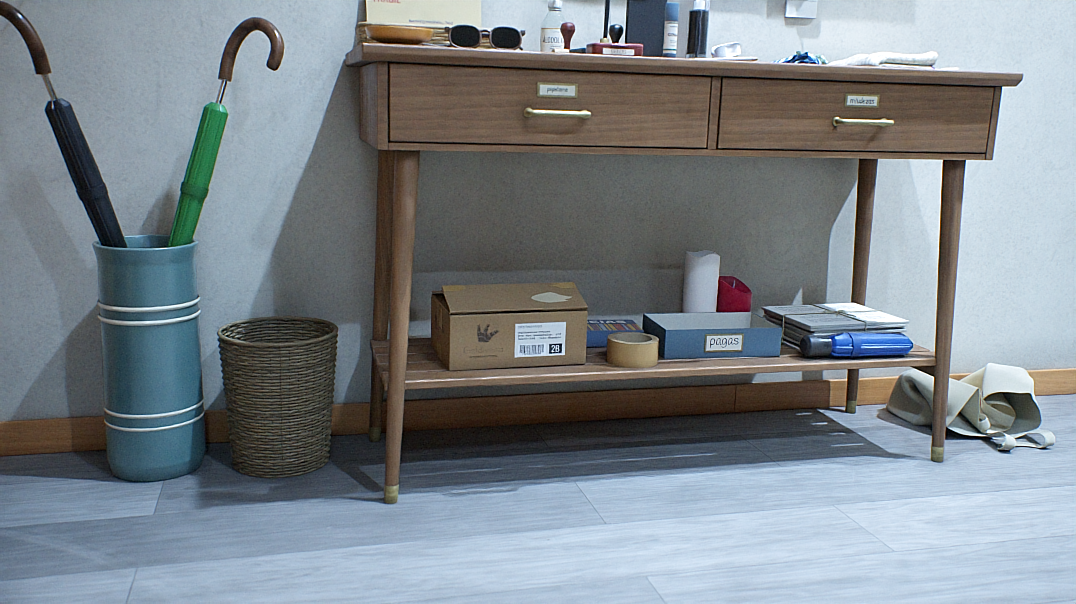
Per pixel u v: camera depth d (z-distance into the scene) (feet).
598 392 7.185
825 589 4.811
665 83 5.501
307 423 5.954
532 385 7.075
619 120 5.473
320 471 6.084
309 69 6.217
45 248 6.028
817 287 7.539
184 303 5.761
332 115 6.313
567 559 5.023
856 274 7.350
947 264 6.346
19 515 5.351
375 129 5.228
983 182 7.740
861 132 5.895
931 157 6.071
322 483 5.898
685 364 6.132
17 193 5.925
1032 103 7.707
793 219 7.362
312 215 6.409
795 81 5.710
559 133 5.396
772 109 5.708
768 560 5.093
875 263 7.632
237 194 6.258
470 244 6.734
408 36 5.113
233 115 6.154
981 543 5.398
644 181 6.979
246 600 4.524
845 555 5.185
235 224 6.293
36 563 4.824
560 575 4.851
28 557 4.883
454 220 6.669
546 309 5.910
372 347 6.328
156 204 6.142
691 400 7.406
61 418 6.239
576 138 5.428
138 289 5.592
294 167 6.317
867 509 5.793
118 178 6.054
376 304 6.411
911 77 5.841
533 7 6.514
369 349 6.697
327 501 5.640
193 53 6.020
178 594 4.562
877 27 7.216
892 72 5.789
